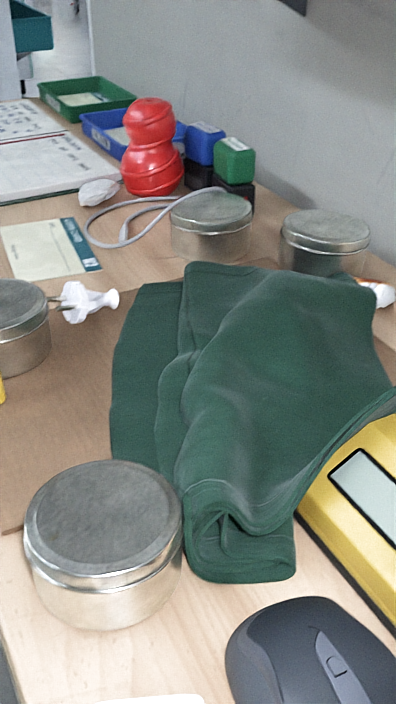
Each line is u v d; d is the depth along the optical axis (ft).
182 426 1.583
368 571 1.213
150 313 2.019
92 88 4.163
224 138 2.723
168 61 3.519
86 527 1.195
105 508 1.230
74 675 1.140
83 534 1.182
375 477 1.288
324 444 1.573
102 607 1.160
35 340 1.779
